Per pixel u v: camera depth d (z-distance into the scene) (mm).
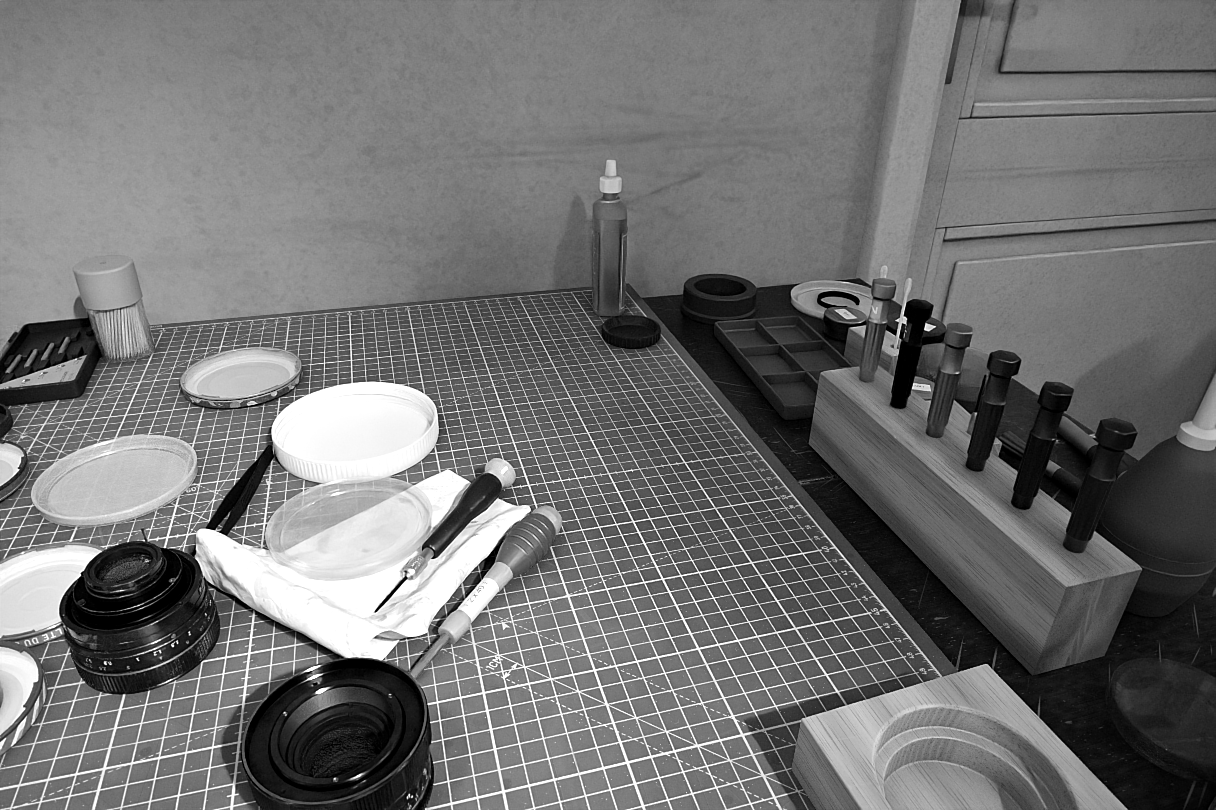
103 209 656
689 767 327
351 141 683
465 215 740
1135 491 392
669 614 402
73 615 348
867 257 866
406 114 685
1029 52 945
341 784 273
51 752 326
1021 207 1039
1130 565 358
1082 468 529
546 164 738
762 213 821
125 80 618
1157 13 967
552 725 343
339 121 674
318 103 663
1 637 367
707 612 404
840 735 306
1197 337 1256
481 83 690
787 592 417
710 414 575
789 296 781
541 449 531
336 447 525
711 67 737
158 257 684
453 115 696
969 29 904
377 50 656
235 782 317
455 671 368
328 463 484
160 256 684
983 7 899
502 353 653
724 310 711
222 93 640
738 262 840
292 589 367
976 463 419
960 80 931
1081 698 364
